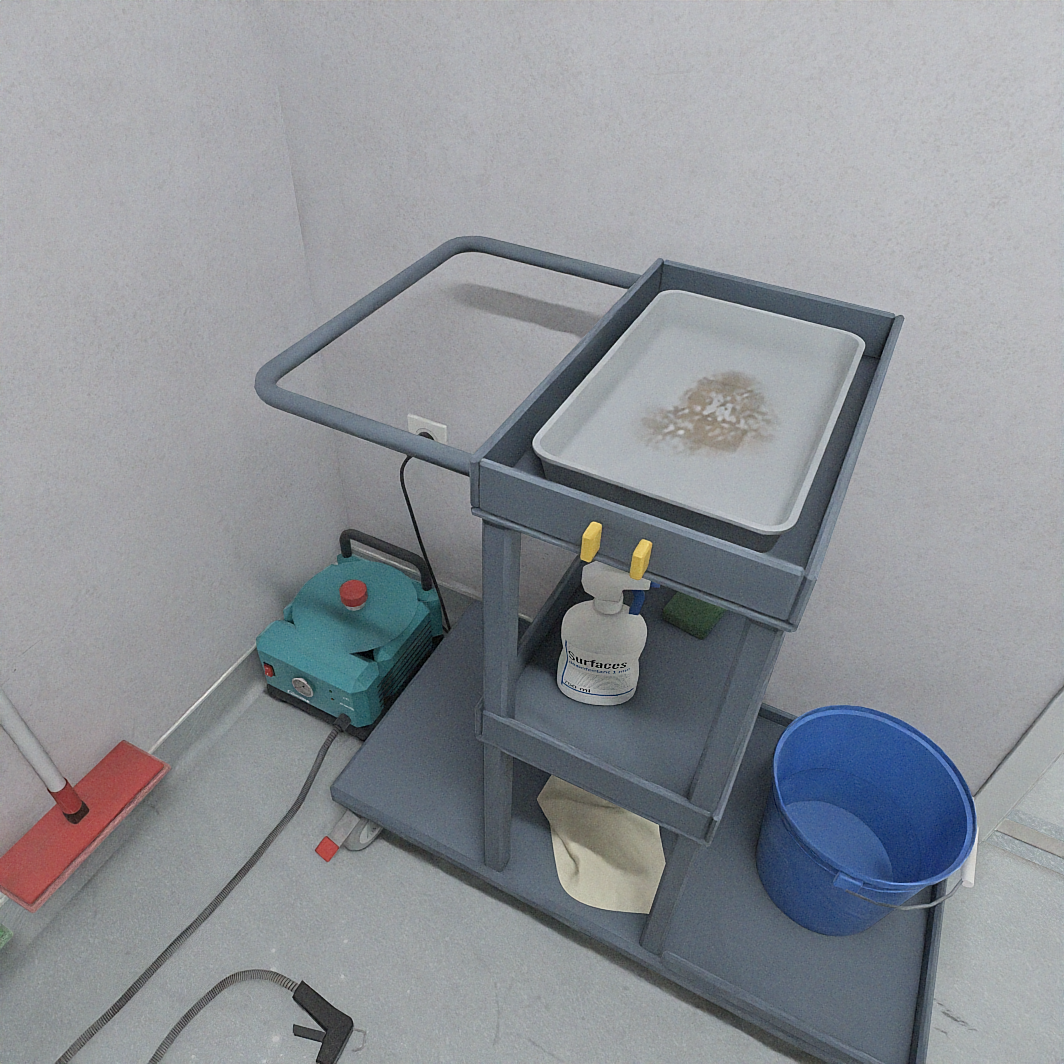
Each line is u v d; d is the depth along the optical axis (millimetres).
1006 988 1305
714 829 888
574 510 688
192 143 1105
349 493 1742
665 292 989
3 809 1195
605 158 1046
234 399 1347
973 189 881
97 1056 1192
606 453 812
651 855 1275
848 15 838
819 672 1424
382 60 1105
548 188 1107
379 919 1350
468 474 744
